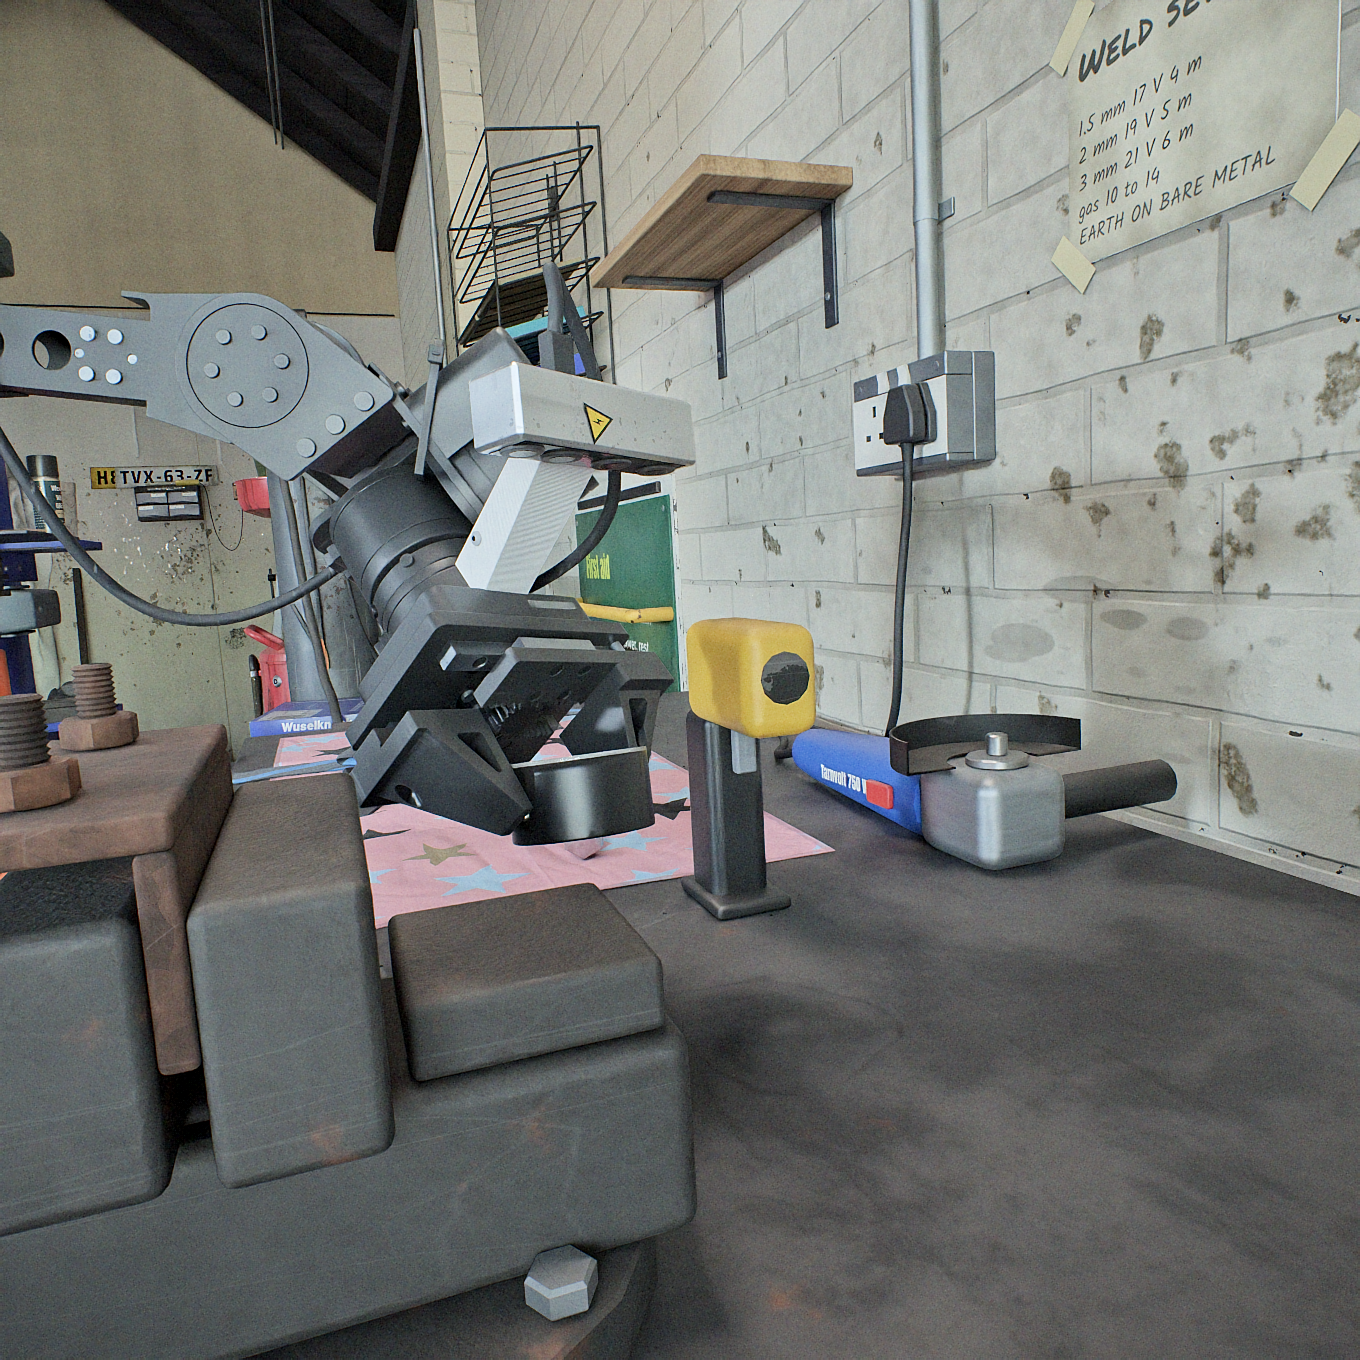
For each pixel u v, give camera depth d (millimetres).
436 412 404
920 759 622
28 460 2158
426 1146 235
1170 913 510
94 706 265
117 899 201
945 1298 261
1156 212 636
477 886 609
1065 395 729
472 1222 240
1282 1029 389
